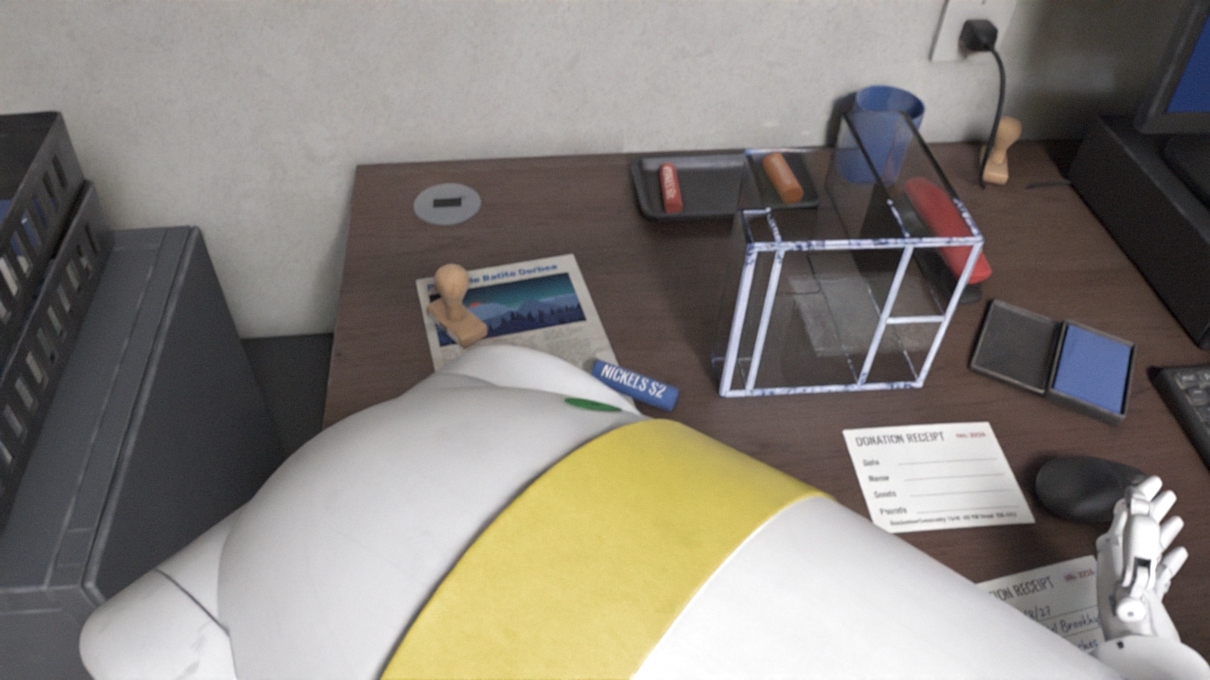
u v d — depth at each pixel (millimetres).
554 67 1002
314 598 119
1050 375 836
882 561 112
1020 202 1051
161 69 942
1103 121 1009
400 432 138
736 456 133
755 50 1017
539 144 1073
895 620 102
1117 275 964
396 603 111
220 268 1147
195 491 729
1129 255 980
